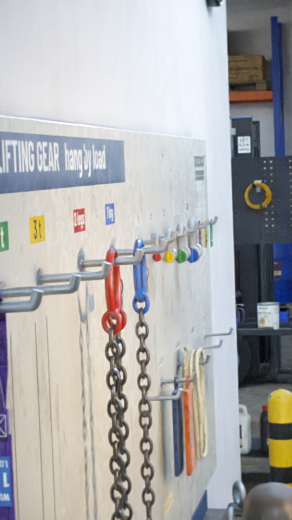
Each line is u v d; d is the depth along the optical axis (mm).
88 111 2471
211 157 4377
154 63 3251
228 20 18331
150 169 2891
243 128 10836
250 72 17442
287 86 18252
